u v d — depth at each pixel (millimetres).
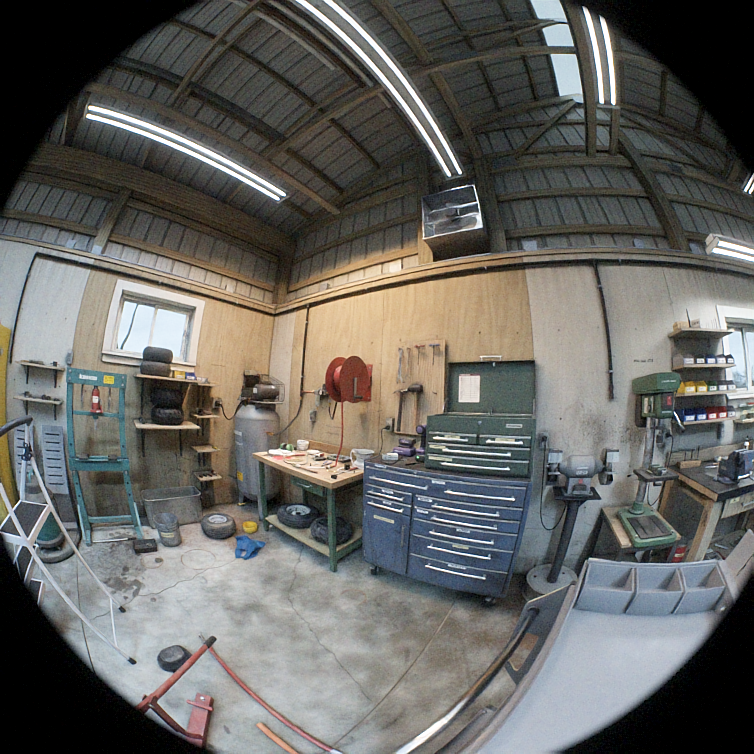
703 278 753
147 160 1207
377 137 2260
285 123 1758
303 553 1749
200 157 1233
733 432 537
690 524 655
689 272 842
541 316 1567
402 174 2574
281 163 2289
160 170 1532
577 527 1240
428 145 1454
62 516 600
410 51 1011
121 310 1549
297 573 1453
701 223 718
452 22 644
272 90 1281
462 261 1898
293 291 3307
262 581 1262
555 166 1562
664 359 1026
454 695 440
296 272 3339
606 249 1271
